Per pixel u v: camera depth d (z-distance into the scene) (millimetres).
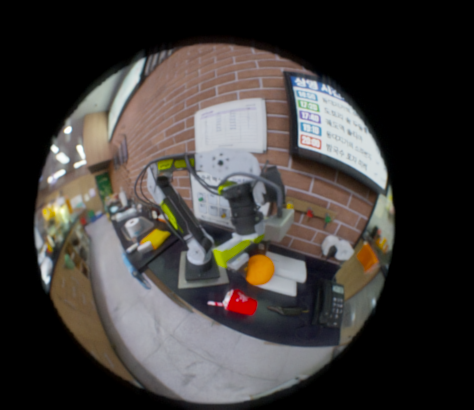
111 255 1440
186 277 362
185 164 184
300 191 287
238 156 136
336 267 254
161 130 446
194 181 505
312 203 273
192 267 377
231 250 176
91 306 410
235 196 170
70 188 1441
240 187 170
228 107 240
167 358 360
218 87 191
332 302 148
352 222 172
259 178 129
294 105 106
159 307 863
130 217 888
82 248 1087
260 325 208
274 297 285
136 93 292
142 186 908
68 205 806
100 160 1090
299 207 301
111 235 2020
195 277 364
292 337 136
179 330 667
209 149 385
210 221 581
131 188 1163
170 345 500
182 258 463
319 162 192
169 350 447
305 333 127
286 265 306
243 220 183
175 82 202
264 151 282
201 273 380
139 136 573
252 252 494
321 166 195
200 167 180
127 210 1021
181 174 546
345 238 211
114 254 1477
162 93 270
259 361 329
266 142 265
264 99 163
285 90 96
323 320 115
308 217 278
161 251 513
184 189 593
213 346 538
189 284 350
